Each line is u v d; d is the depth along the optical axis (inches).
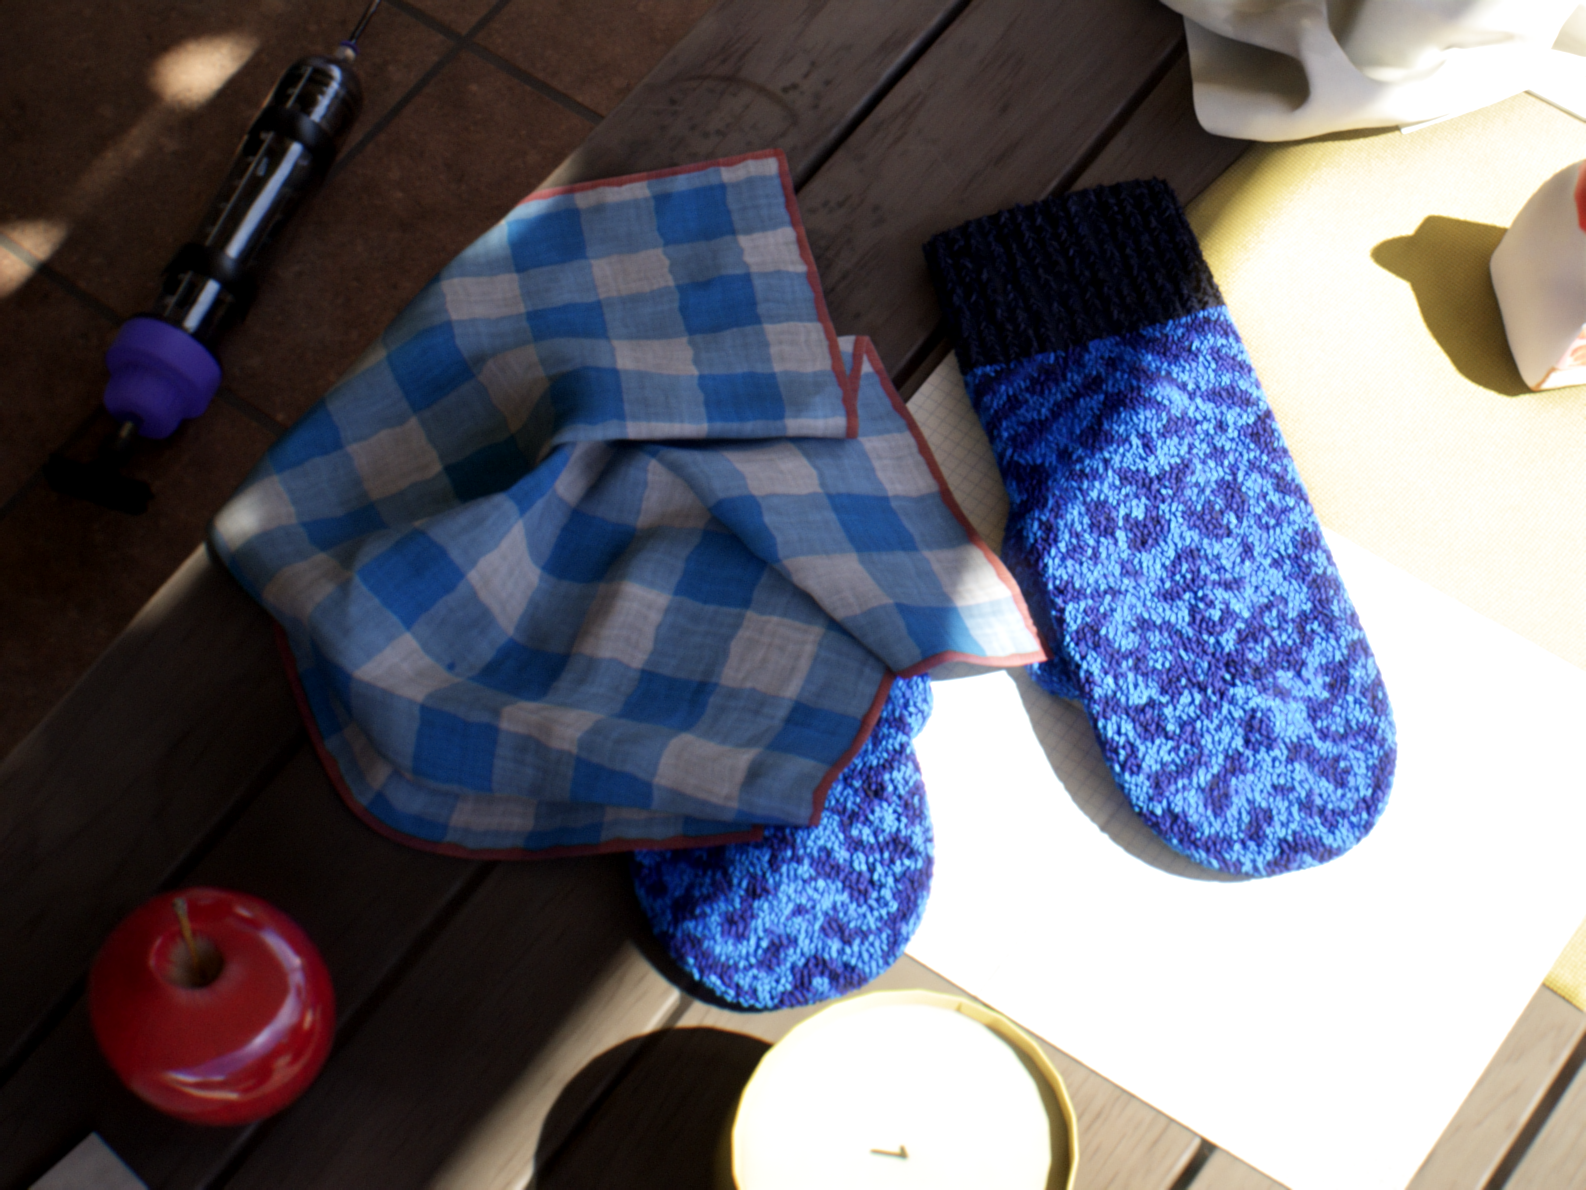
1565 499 45.04
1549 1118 39.42
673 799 40.56
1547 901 41.21
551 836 41.23
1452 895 41.25
